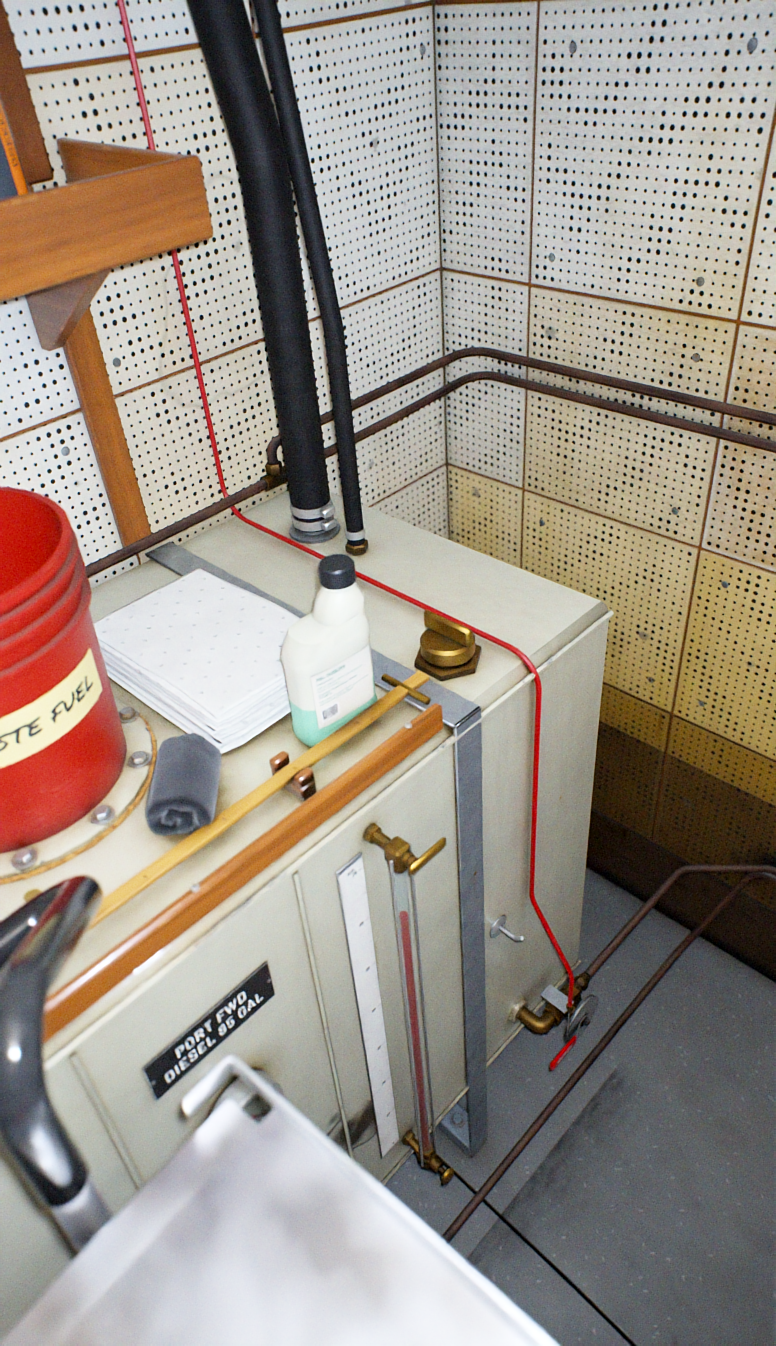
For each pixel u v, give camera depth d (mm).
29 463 1036
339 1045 980
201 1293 511
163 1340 496
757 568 1252
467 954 1120
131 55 933
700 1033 1567
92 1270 524
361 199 1222
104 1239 535
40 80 899
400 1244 521
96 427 1061
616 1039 1569
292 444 1113
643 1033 1574
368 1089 1075
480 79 1188
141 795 847
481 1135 1427
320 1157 560
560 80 1117
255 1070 868
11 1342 504
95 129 950
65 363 1022
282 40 862
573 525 1436
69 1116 707
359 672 861
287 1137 571
